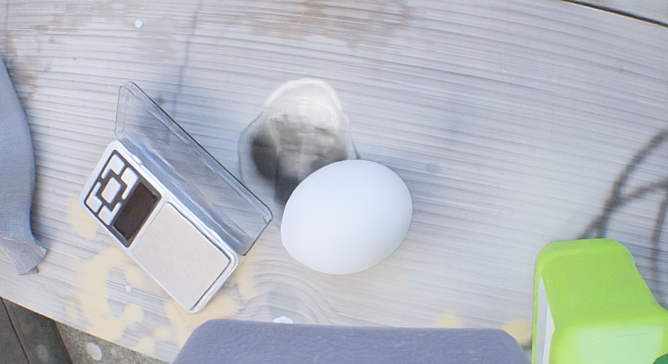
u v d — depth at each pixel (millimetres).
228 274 380
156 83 375
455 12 321
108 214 389
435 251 358
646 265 327
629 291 250
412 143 345
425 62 332
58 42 387
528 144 329
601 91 310
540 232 339
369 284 374
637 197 319
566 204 331
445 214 351
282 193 373
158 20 364
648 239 323
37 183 422
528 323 354
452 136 339
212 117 371
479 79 327
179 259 382
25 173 397
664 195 314
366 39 337
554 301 267
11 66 404
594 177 323
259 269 390
